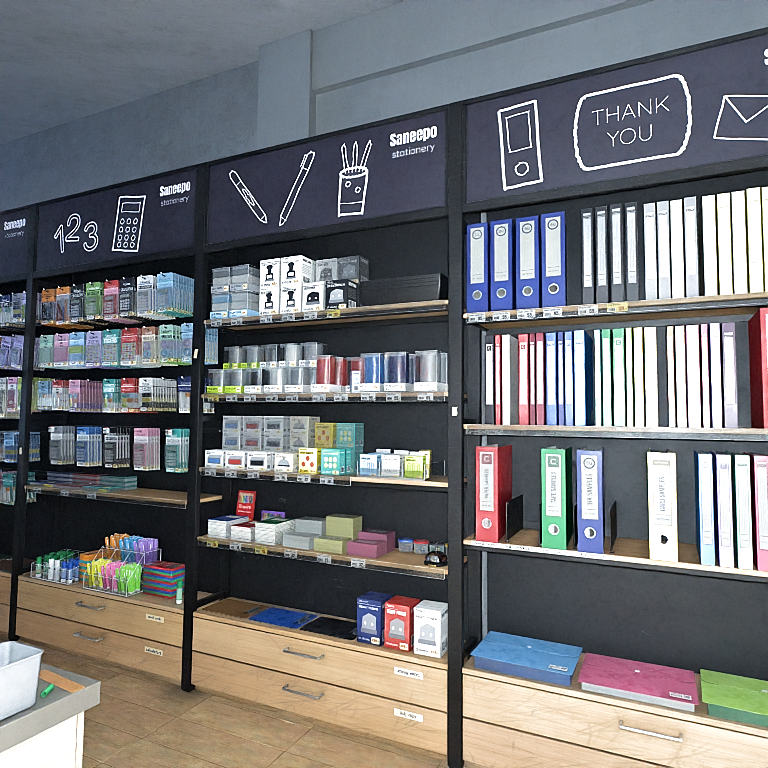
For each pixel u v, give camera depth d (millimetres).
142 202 2783
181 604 2576
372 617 2148
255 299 2534
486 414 1996
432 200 2115
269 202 2444
